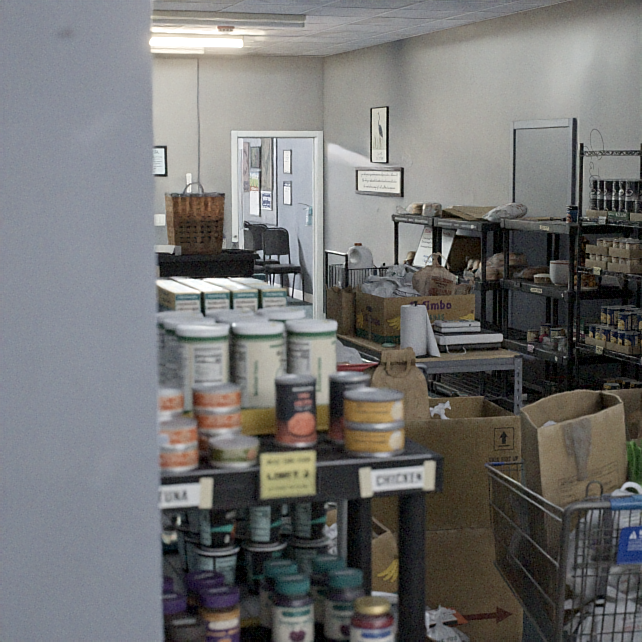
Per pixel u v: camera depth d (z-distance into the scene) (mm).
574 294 8869
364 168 13761
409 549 2410
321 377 2768
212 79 14616
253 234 17943
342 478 2334
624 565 3612
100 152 1733
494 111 10924
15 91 1693
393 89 13003
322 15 10703
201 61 14559
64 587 1780
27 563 1762
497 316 10846
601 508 3488
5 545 1751
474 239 10905
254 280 3348
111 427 1776
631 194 8192
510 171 10642
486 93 11053
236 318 2875
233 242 11348
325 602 2573
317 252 15180
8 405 1733
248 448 2304
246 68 14714
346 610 2549
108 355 1764
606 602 3762
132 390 1779
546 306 10050
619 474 4041
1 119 1692
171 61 14462
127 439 1784
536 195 10277
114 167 1740
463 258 10894
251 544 2856
